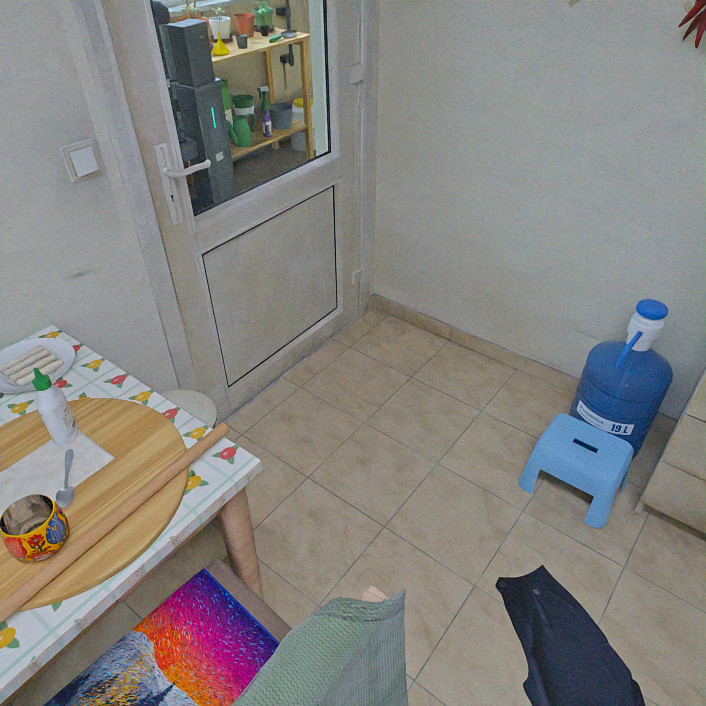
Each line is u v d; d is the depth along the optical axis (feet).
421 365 8.228
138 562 3.211
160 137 5.080
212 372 6.834
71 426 3.749
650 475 6.752
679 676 5.102
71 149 4.475
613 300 6.772
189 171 5.224
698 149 5.487
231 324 6.864
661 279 6.313
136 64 4.662
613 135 5.865
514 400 7.689
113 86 4.535
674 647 5.286
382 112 7.368
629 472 6.783
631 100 5.613
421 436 7.204
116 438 3.816
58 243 4.713
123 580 3.132
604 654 5.195
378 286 9.031
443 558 5.939
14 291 4.584
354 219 7.943
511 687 5.023
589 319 7.088
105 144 4.704
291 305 7.665
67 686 3.632
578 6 5.486
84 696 3.581
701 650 5.270
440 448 7.055
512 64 6.107
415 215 7.883
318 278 7.917
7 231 4.366
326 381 7.973
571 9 5.532
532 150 6.442
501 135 6.570
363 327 8.908
